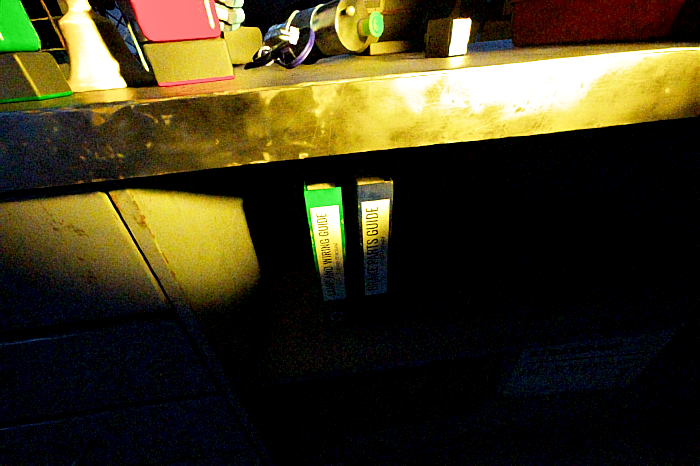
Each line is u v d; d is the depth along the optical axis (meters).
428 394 0.685
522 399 0.797
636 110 0.197
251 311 0.547
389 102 0.178
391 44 0.521
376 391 0.644
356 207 0.422
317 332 0.549
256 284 0.609
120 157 0.180
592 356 0.699
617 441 0.803
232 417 0.457
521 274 0.636
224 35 0.593
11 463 0.466
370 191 0.393
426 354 0.493
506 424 0.749
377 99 0.177
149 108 0.167
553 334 0.505
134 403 0.424
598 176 0.876
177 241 0.304
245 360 0.477
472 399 0.733
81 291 0.288
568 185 0.883
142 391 0.393
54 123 0.166
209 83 0.231
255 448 0.541
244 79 0.236
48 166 0.179
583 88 0.185
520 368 0.714
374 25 0.302
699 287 0.569
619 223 0.770
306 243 0.803
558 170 0.850
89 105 0.165
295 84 0.170
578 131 0.788
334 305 0.510
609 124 0.201
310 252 0.767
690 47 0.180
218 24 0.231
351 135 0.187
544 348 0.669
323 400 0.634
